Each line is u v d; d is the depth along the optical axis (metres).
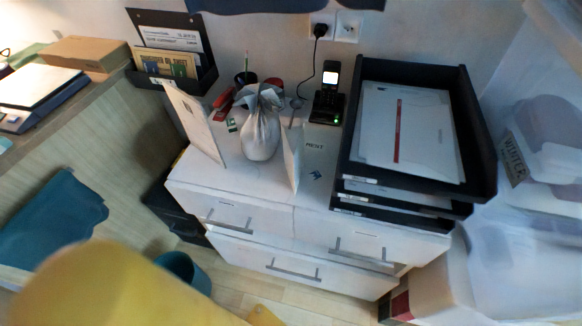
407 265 0.685
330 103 0.720
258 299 1.103
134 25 0.767
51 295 0.157
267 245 0.859
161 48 0.762
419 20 0.572
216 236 0.876
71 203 0.639
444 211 0.470
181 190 0.616
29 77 0.681
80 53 0.752
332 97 0.700
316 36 0.572
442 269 0.584
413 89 0.604
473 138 0.472
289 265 0.910
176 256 1.013
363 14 0.574
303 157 0.622
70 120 0.675
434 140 0.480
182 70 0.743
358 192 0.502
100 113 0.753
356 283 0.880
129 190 0.912
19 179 0.590
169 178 0.626
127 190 0.903
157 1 0.692
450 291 0.541
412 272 0.763
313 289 1.123
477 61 0.609
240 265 1.117
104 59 0.739
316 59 0.710
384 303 0.990
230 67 0.804
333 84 0.668
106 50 0.761
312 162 0.646
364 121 0.525
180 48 0.776
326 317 1.053
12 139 0.585
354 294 1.015
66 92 0.665
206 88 0.779
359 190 0.500
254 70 0.791
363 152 0.470
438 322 0.673
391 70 0.614
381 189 0.500
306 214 0.556
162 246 1.161
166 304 0.202
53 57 0.759
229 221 0.703
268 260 0.928
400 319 0.875
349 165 0.464
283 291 1.121
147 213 1.025
